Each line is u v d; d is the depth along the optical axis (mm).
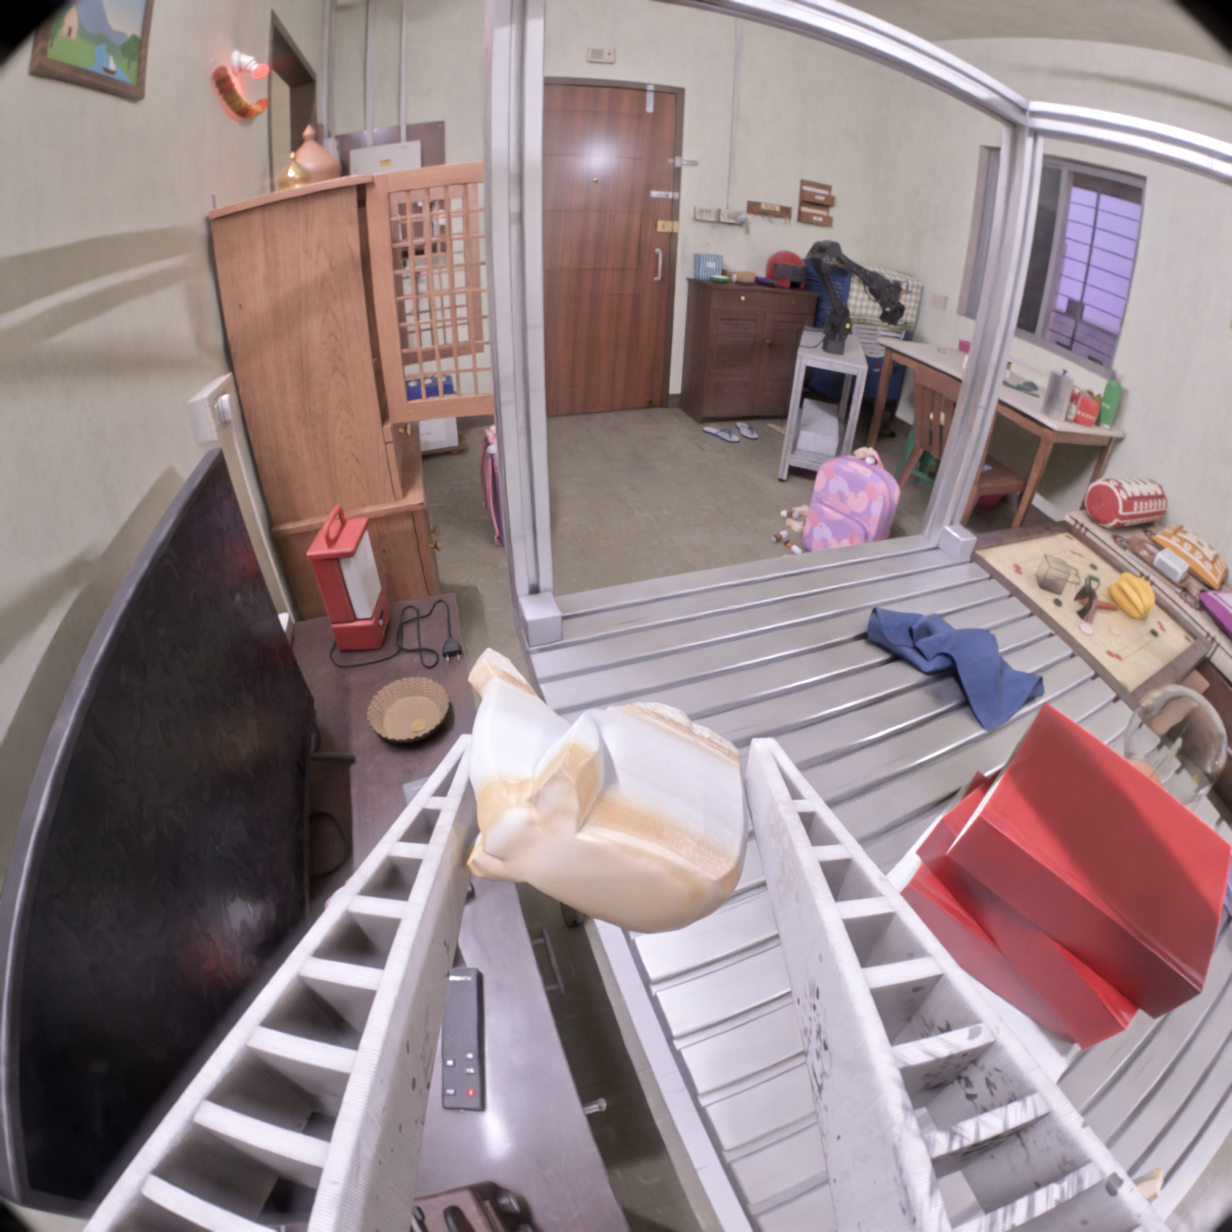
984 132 2007
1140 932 201
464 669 973
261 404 1031
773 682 552
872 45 304
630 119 2374
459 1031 514
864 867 67
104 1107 136
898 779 476
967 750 484
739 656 579
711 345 3093
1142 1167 156
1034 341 2433
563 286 2951
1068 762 297
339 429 1136
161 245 590
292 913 519
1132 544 1637
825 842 76
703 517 2516
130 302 529
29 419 343
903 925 57
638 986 858
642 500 2619
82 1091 128
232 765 479
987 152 2124
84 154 303
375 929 59
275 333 951
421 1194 374
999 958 291
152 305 599
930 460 2848
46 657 376
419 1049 51
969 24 1474
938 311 2956
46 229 290
